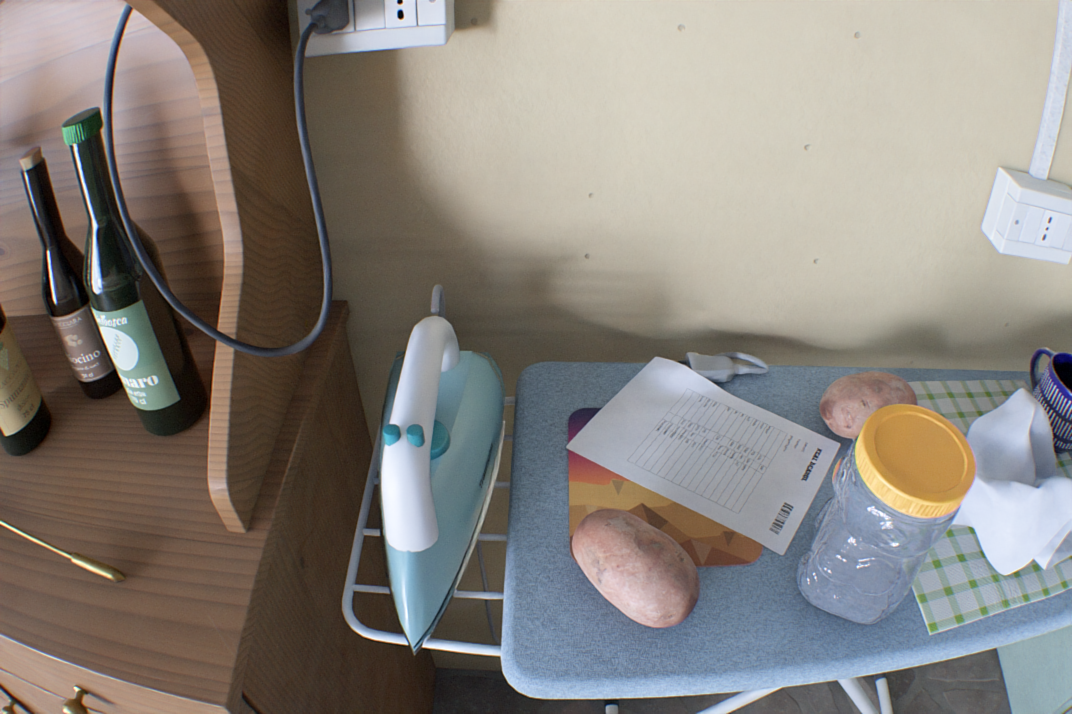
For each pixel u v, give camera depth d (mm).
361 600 785
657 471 599
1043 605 470
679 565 470
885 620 482
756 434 634
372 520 856
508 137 600
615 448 619
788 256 681
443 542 508
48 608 413
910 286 700
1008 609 474
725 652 472
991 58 507
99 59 497
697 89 565
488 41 539
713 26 524
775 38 526
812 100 564
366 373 791
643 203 646
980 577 502
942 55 516
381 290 714
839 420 601
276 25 483
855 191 625
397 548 481
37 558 447
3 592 413
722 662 465
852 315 729
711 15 517
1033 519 465
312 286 650
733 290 711
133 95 531
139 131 558
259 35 454
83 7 452
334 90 564
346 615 509
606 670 463
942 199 622
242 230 477
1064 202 551
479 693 1282
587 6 517
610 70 557
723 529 554
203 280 683
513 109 582
